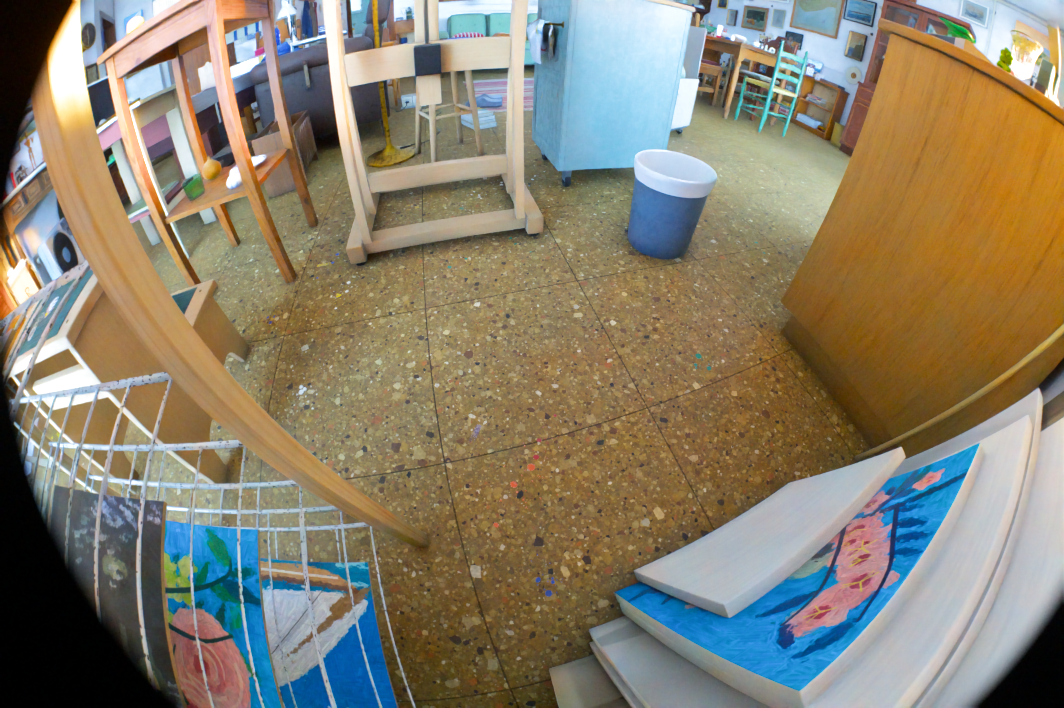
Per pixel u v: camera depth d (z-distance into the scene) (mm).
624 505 519
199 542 139
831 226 646
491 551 443
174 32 274
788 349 804
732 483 548
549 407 654
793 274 1058
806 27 3018
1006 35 820
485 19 3593
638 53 1040
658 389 702
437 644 314
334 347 696
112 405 283
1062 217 154
